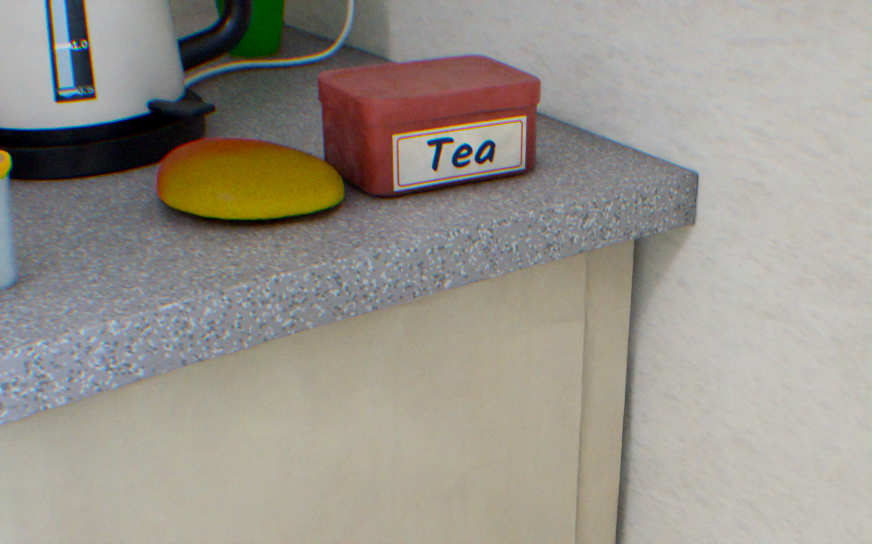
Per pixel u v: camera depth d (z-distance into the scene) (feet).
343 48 3.720
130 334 2.079
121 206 2.501
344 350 2.562
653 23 2.786
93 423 2.241
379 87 2.555
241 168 2.394
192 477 2.447
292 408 2.539
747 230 2.806
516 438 3.028
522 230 2.573
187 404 2.363
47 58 2.524
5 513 2.195
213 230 2.402
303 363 2.507
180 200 2.393
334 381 2.581
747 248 2.826
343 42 3.552
